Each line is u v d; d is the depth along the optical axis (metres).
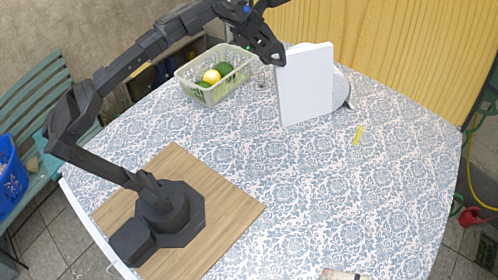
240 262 0.631
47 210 1.493
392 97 1.036
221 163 0.833
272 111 0.978
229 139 0.896
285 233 0.682
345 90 0.894
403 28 0.862
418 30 0.819
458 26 0.674
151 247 0.630
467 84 0.778
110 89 0.370
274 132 0.913
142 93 2.197
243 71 1.111
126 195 0.742
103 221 0.679
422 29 0.803
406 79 0.994
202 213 0.701
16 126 1.193
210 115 0.970
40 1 1.041
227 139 0.896
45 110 1.472
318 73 0.608
